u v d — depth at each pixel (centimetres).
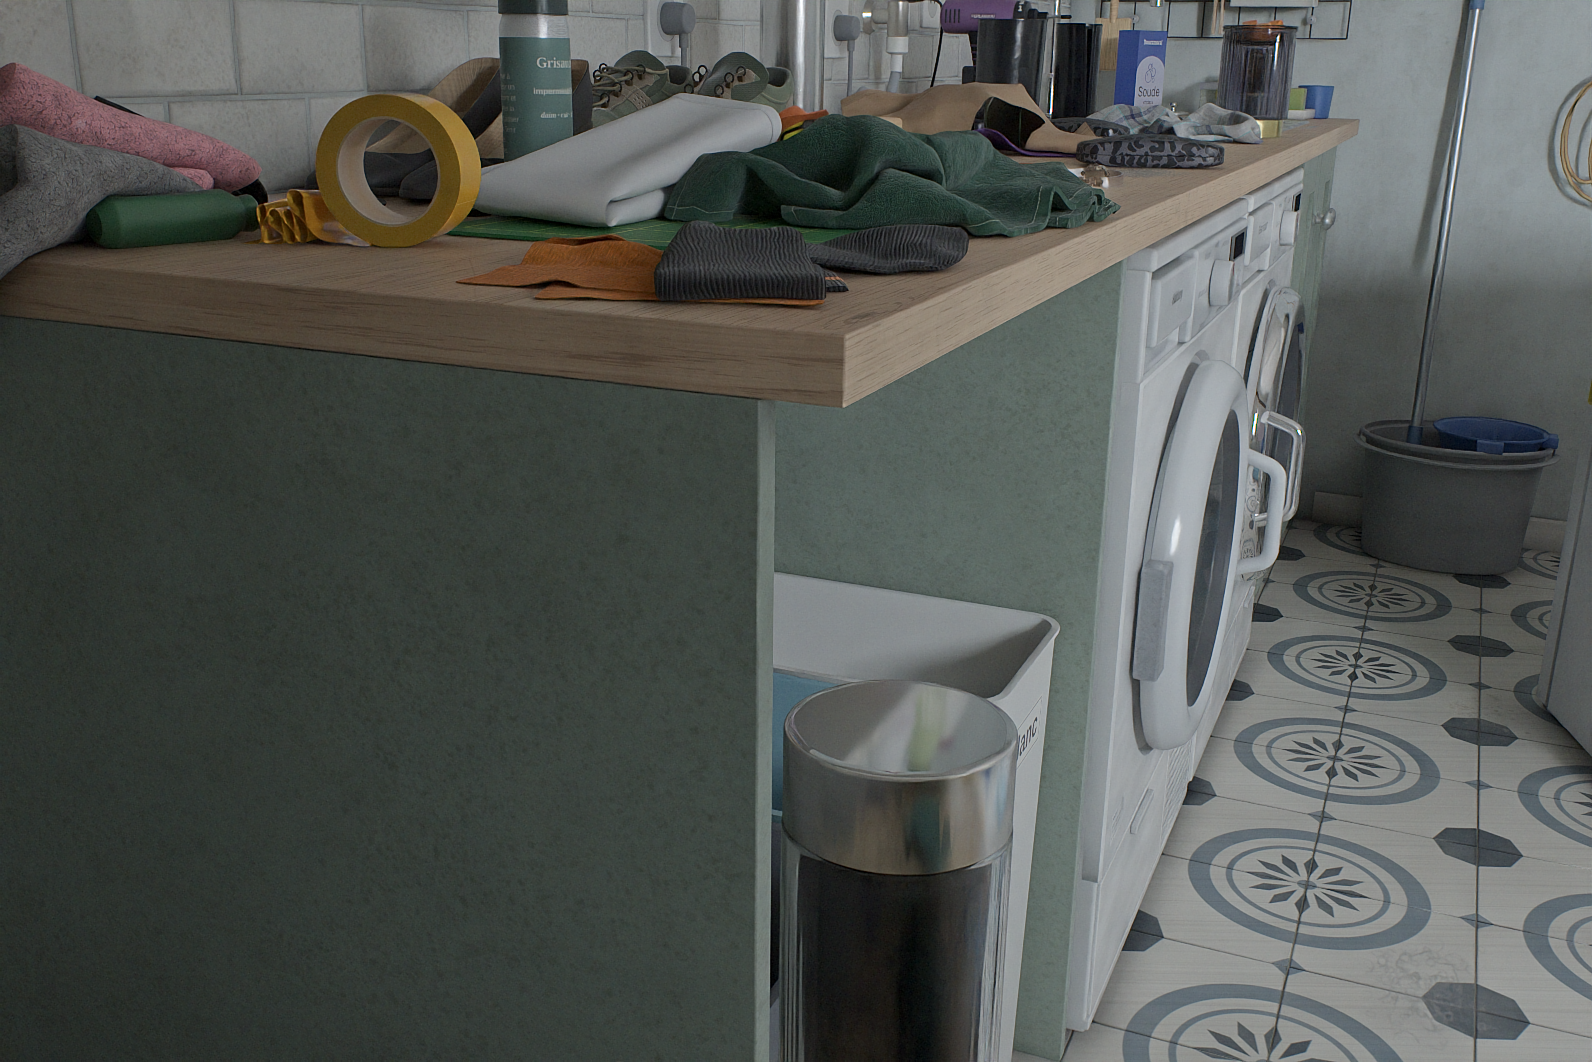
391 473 75.6
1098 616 145.4
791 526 154.4
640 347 67.8
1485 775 225.0
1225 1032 164.6
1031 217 104.1
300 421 77.1
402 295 72.4
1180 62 333.0
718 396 67.0
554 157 102.4
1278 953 179.4
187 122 111.9
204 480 81.0
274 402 77.5
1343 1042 163.2
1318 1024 166.2
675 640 71.5
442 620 76.9
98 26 103.6
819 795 26.7
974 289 79.7
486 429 72.5
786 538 155.1
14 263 81.2
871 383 67.3
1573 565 237.3
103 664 88.3
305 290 74.6
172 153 91.4
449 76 133.3
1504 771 226.4
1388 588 304.5
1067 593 144.3
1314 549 328.1
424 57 135.8
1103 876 157.6
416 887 83.0
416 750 80.2
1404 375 332.1
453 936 82.9
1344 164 325.3
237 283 76.3
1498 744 235.4
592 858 77.3
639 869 76.2
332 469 77.1
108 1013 97.4
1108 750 151.2
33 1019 101.0
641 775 74.5
